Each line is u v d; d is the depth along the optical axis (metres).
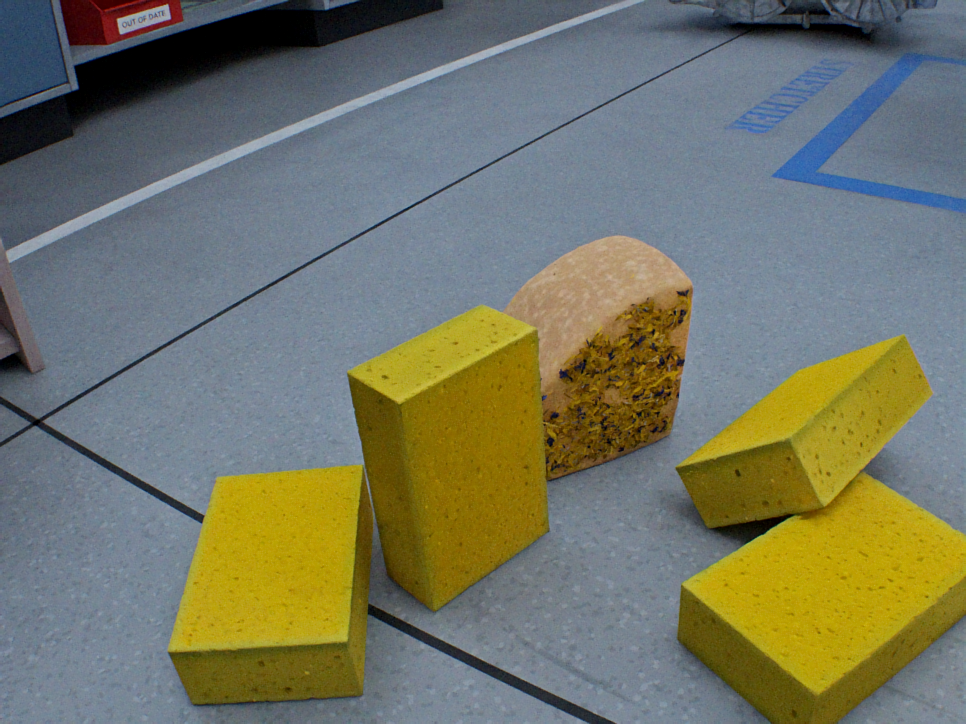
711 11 2.331
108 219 1.293
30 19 1.546
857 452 0.586
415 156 1.412
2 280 0.852
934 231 1.055
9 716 0.525
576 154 1.365
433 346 0.558
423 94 1.741
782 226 1.091
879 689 0.508
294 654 0.514
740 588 0.524
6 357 0.946
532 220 1.154
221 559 0.576
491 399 0.561
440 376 0.528
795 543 0.552
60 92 1.646
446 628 0.583
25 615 0.605
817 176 1.230
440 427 0.538
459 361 0.541
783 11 2.066
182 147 1.578
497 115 1.576
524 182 1.275
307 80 1.936
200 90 1.963
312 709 0.530
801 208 1.136
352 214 1.219
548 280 0.714
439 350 0.553
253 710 0.531
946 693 0.498
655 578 0.608
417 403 0.517
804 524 0.566
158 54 2.431
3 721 0.521
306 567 0.565
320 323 0.957
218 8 1.999
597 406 0.688
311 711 0.529
